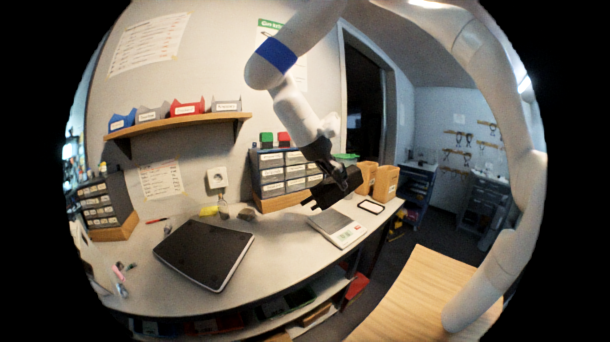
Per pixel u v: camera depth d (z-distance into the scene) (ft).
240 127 1.817
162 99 1.070
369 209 1.760
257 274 0.859
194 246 0.928
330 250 1.134
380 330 0.393
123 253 0.456
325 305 1.841
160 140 1.190
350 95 10.097
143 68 0.701
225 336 0.714
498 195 2.026
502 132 0.182
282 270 0.920
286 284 0.796
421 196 4.803
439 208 5.775
